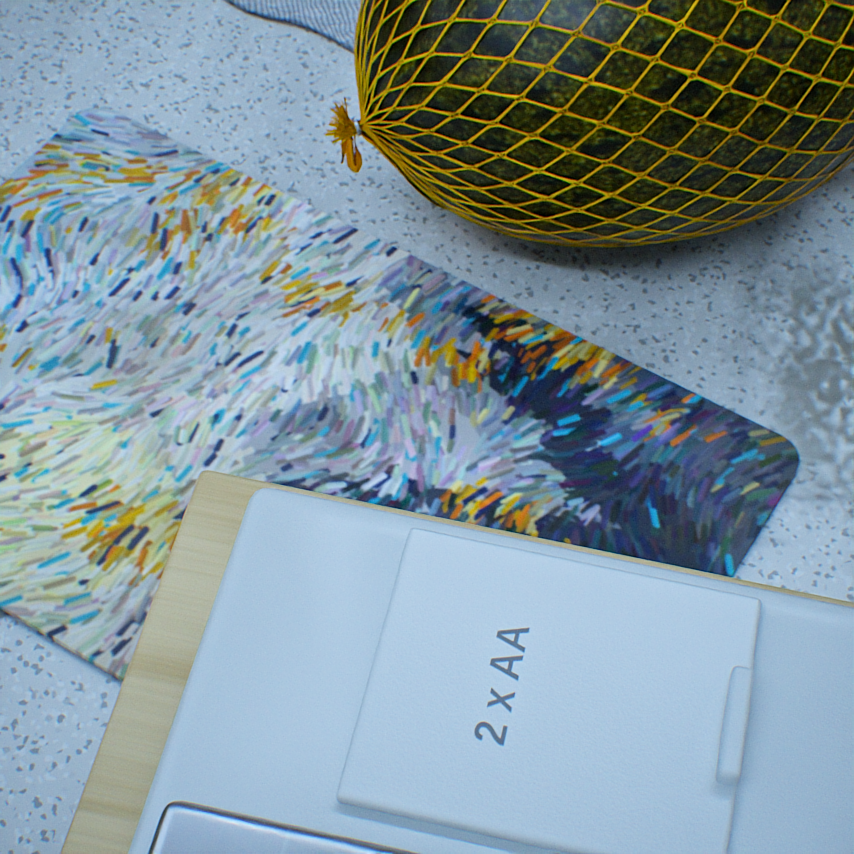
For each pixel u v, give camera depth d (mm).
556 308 813
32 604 710
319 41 910
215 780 325
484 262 828
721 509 749
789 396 788
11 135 864
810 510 754
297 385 778
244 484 407
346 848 311
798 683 341
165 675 378
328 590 349
